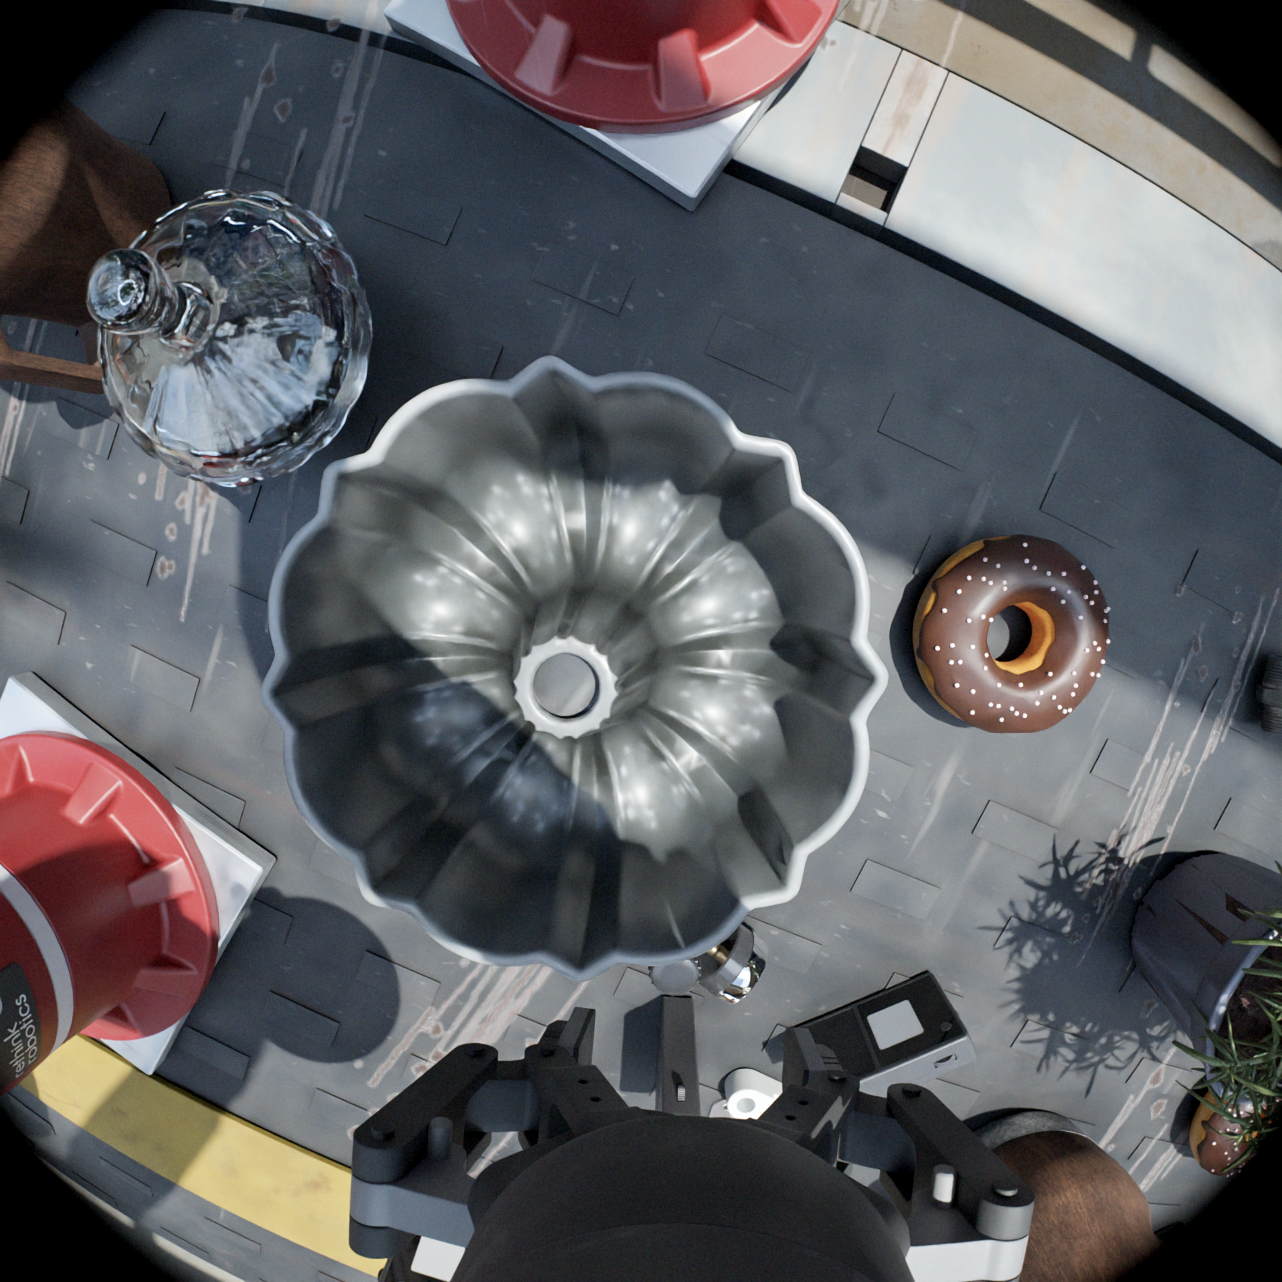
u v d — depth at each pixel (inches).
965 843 15.46
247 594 15.03
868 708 11.07
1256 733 14.90
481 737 14.91
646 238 13.85
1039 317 14.29
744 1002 16.14
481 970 16.20
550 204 13.79
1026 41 12.96
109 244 12.14
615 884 13.65
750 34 12.13
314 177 13.78
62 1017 11.99
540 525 14.49
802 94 13.32
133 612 15.21
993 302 13.83
